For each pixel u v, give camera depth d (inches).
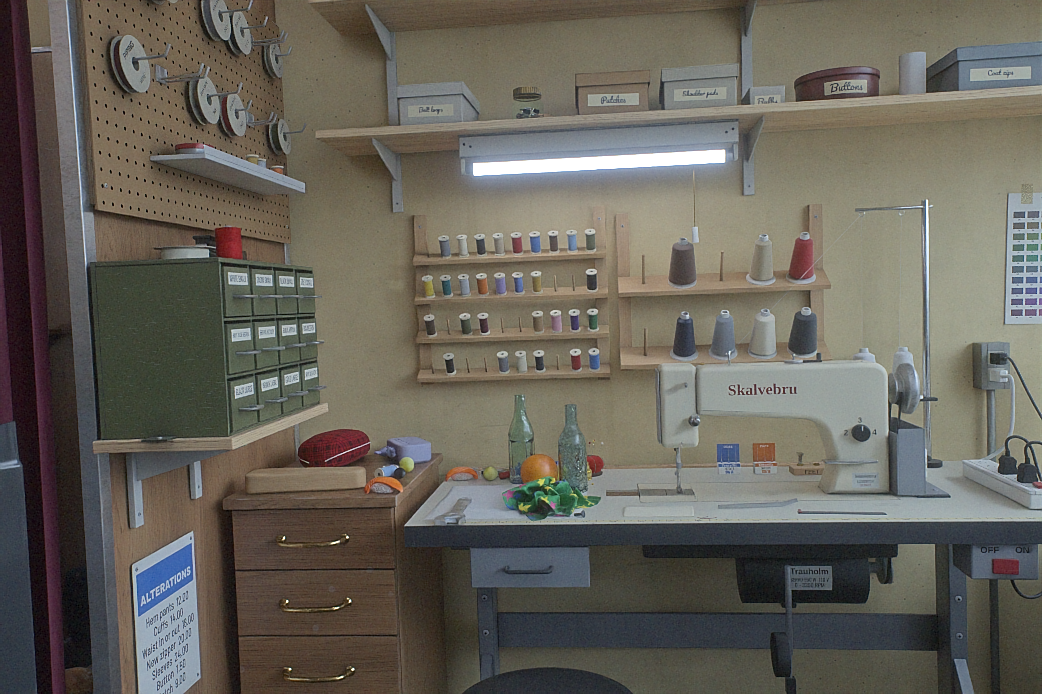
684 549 68.83
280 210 82.69
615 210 83.94
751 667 85.22
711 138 74.86
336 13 78.62
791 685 74.92
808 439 83.41
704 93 73.30
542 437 85.92
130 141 57.07
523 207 84.79
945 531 60.39
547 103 83.98
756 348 79.97
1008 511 62.48
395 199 85.43
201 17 67.85
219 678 69.46
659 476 78.46
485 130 75.40
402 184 85.83
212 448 51.72
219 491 70.26
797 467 77.19
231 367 52.50
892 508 64.30
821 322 81.90
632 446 85.10
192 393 52.26
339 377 87.60
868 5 80.62
